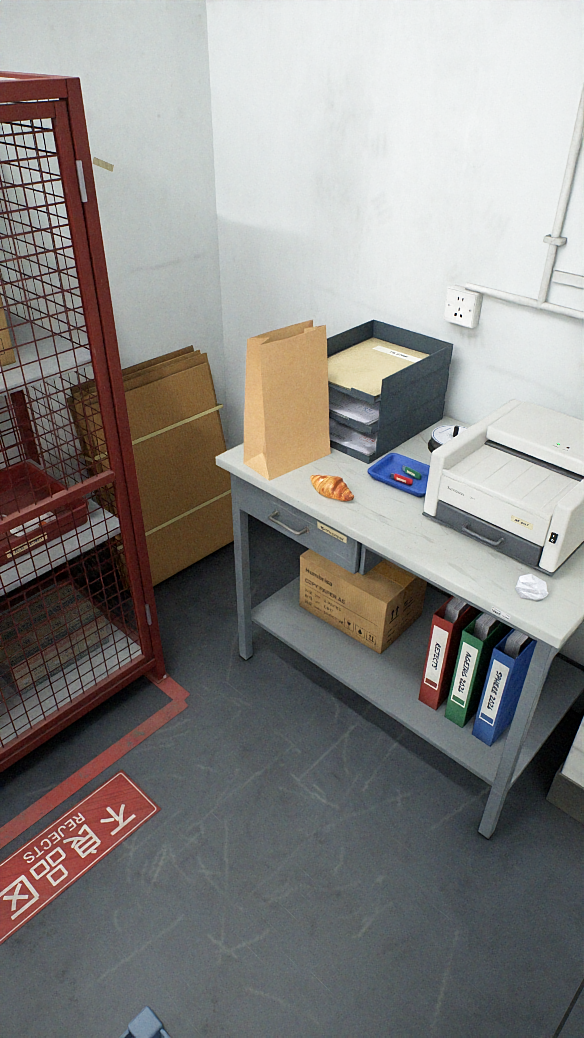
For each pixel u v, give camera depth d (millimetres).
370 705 2044
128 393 2187
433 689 1787
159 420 2291
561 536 1317
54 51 1689
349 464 1728
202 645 2234
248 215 2162
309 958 1490
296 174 1969
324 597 2033
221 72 1995
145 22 1824
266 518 1748
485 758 1703
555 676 1917
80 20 1703
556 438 1485
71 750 1910
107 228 1990
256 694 2074
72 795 1799
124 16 1777
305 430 1683
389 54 1632
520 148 1522
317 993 1435
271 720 1998
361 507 1577
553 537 1324
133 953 1495
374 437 1826
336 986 1446
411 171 1723
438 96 1596
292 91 1859
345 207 1903
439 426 1893
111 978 1455
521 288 1659
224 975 1461
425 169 1696
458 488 1438
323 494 1604
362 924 1547
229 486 2575
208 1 1919
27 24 1620
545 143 1482
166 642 2244
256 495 1735
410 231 1798
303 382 1613
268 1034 1376
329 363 1806
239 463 1729
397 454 1727
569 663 2039
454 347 1857
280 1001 1423
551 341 1664
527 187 1548
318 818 1753
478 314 1754
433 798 1800
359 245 1926
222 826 1734
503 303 1707
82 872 1635
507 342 1744
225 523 2605
